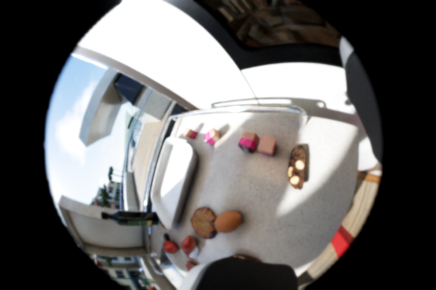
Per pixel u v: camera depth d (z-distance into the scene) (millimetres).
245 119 220
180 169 315
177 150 363
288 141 147
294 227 90
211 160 249
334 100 115
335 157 79
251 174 176
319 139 107
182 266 175
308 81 135
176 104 2060
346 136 66
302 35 344
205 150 274
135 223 251
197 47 165
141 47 150
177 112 2125
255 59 157
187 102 519
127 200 2079
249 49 145
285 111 121
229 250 136
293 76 151
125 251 223
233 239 144
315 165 104
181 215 259
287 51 99
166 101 2238
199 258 162
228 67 214
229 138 234
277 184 139
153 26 86
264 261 83
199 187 248
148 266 219
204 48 166
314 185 96
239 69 205
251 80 233
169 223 254
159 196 371
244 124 218
